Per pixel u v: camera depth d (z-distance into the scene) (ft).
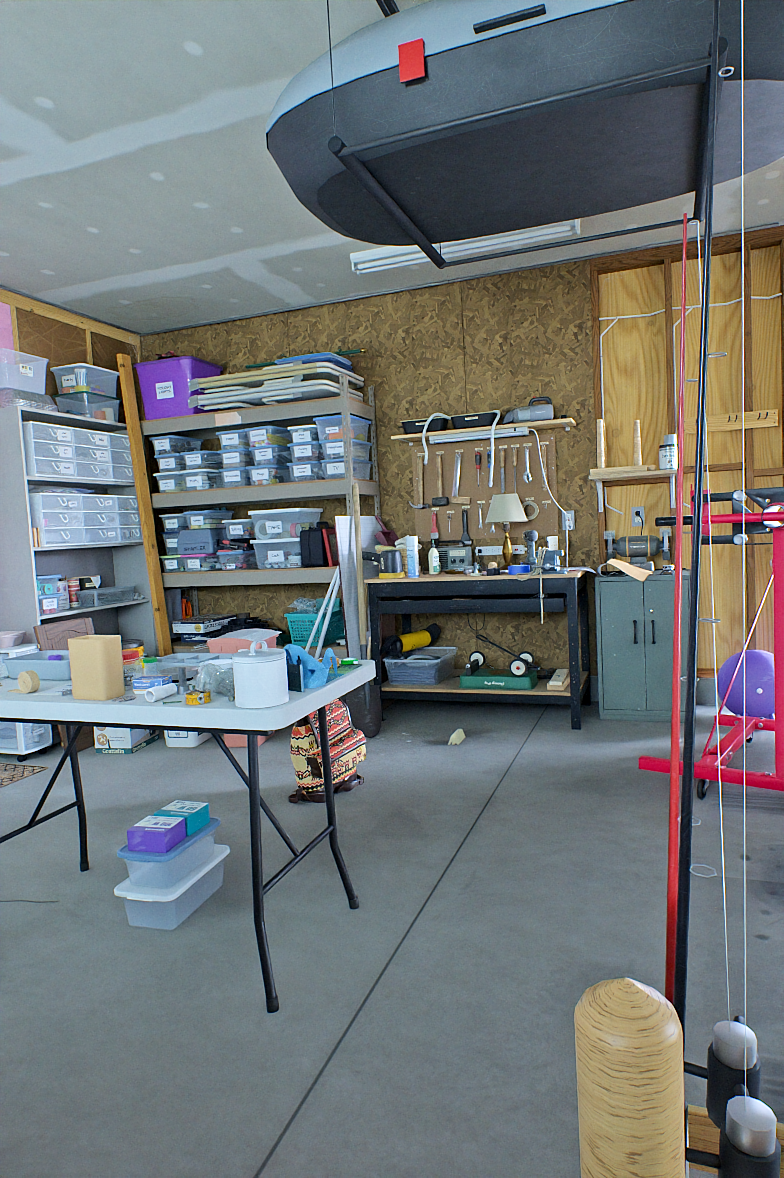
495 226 7.670
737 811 9.041
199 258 13.103
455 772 11.034
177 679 6.467
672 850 2.588
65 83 7.958
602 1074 1.332
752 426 13.400
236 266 13.580
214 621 16.653
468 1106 4.674
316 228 12.085
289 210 11.362
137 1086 4.999
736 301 13.480
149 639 16.568
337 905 7.283
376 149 6.061
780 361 13.451
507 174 6.542
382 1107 4.703
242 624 16.224
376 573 15.445
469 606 13.176
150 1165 4.359
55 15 6.934
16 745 12.909
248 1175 4.254
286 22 7.196
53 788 11.290
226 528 16.641
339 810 9.772
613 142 6.084
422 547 15.842
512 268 14.475
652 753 11.426
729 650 14.202
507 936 6.575
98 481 15.053
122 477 15.576
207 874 8.109
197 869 7.369
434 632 15.525
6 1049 5.440
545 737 12.577
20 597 13.557
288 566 15.784
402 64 5.631
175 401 15.941
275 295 15.334
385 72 5.758
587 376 14.357
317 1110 4.707
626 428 14.466
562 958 6.200
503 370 14.901
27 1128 4.687
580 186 6.855
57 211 10.975
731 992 5.645
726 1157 2.211
